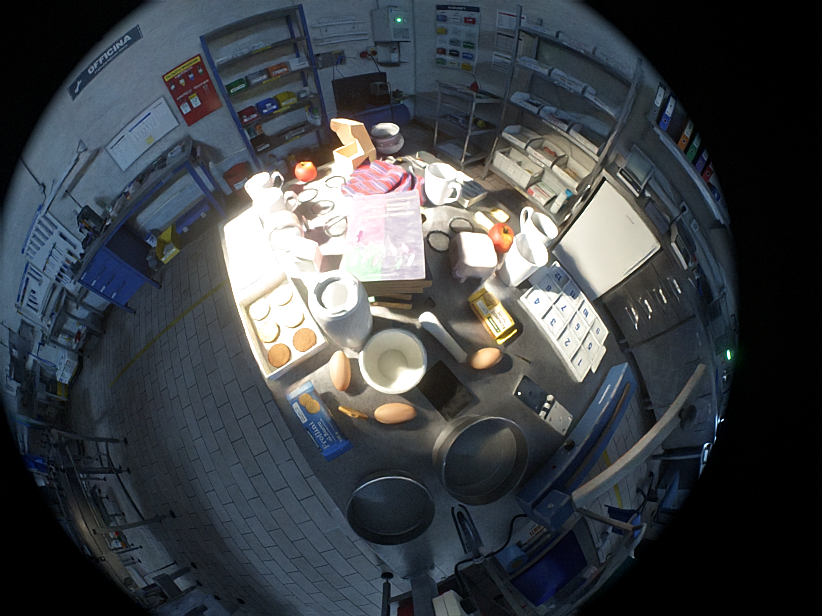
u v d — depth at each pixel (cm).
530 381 35.7
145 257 160.2
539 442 30.8
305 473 101.7
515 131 130.0
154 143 102.6
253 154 154.8
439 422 36.0
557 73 51.0
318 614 45.3
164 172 98.6
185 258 180.4
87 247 95.7
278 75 104.7
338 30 98.3
